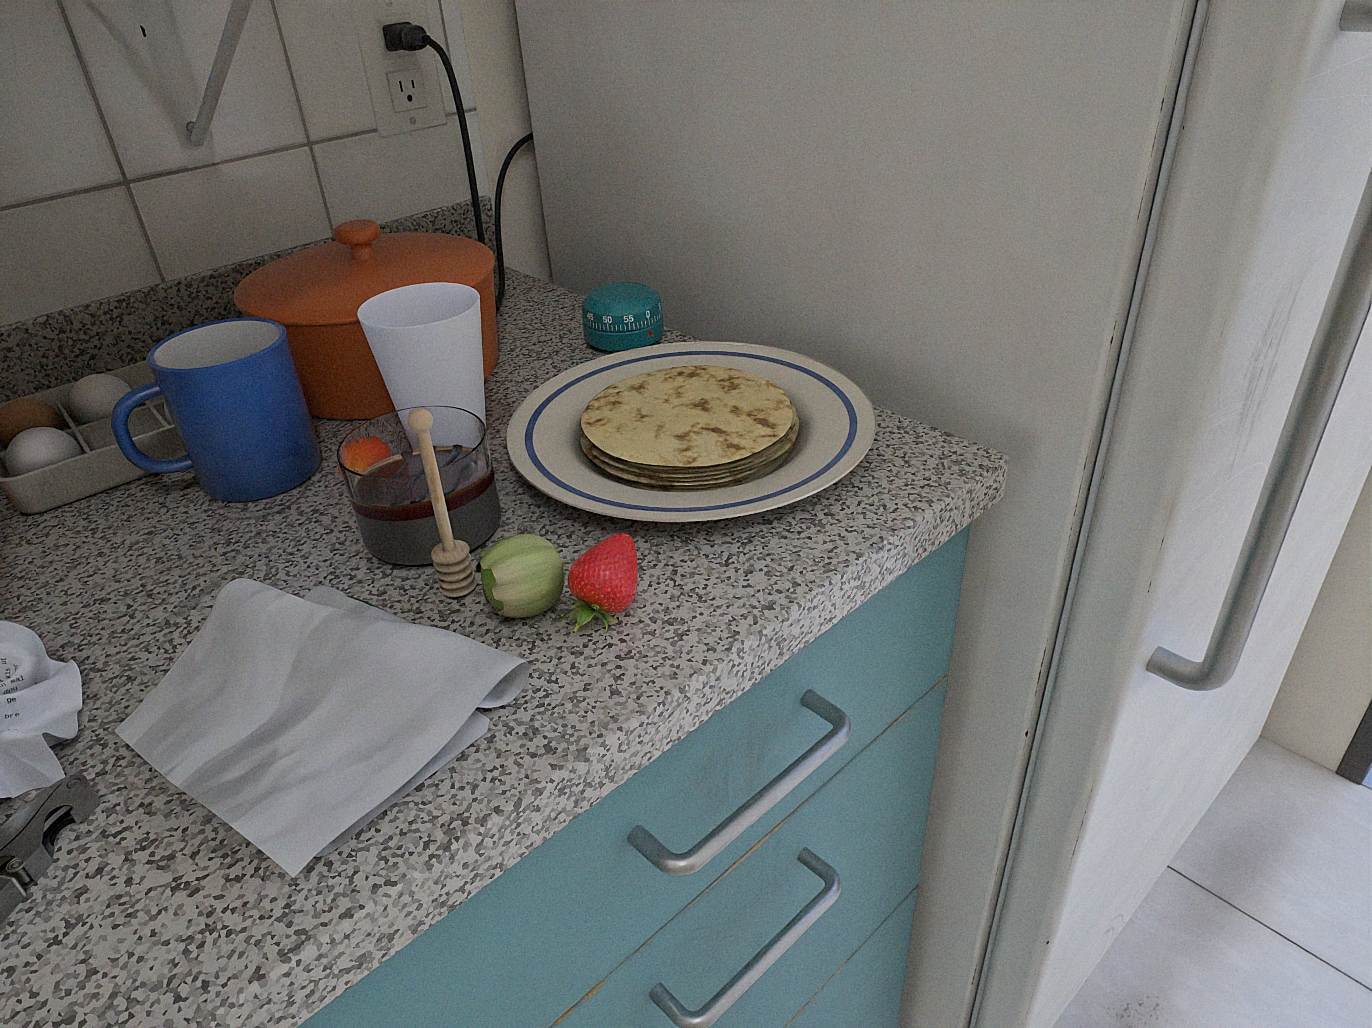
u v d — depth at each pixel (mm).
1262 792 1440
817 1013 812
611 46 779
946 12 556
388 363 575
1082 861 798
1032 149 552
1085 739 712
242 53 740
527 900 453
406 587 516
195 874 368
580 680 447
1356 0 442
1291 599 1068
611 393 644
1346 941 1235
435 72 851
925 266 641
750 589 498
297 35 762
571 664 457
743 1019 700
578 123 853
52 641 493
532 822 399
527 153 953
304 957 338
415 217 884
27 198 679
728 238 772
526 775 400
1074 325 579
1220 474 622
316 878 363
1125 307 561
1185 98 492
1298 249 549
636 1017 578
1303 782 1451
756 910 642
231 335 613
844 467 559
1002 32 536
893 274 664
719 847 485
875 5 588
